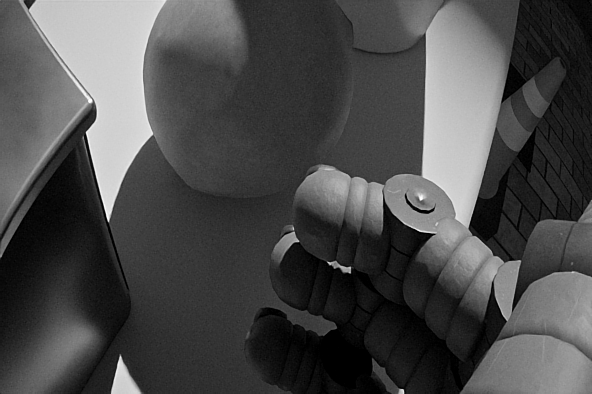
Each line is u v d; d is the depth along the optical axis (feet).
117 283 0.315
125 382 0.374
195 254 0.451
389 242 0.226
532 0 6.889
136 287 0.415
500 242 3.921
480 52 0.787
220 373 0.412
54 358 0.242
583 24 8.482
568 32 7.350
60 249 0.193
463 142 0.658
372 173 0.570
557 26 7.066
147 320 0.406
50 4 0.504
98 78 0.489
